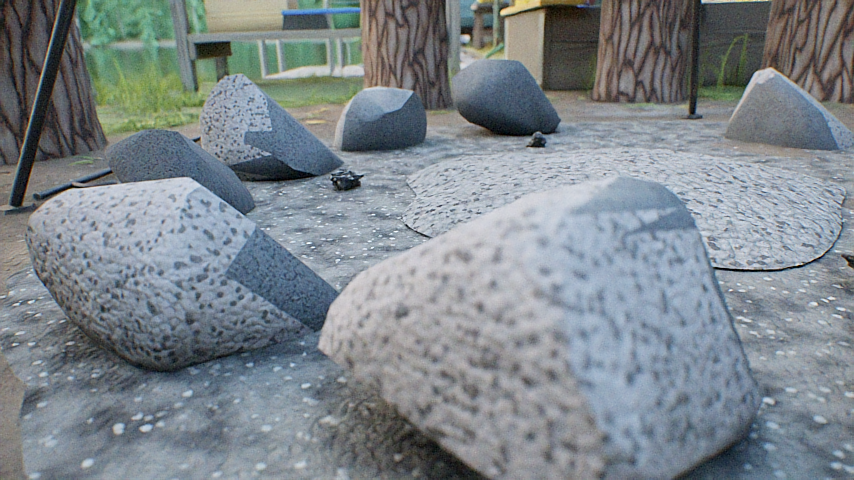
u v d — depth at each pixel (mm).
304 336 372
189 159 564
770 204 540
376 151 964
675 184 574
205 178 573
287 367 337
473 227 206
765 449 260
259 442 275
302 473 255
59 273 352
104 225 339
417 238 545
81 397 315
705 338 228
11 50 937
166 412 300
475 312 190
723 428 221
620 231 212
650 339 197
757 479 243
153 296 316
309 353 352
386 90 974
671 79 1484
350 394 310
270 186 756
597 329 180
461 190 630
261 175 777
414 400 215
